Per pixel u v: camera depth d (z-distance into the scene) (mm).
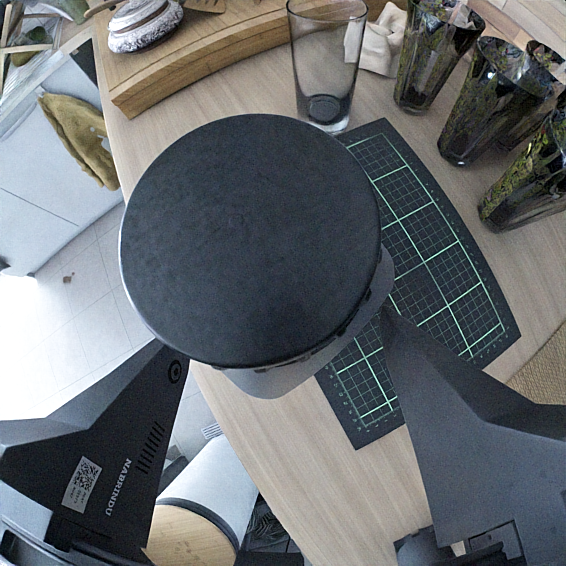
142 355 75
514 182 180
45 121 644
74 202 1079
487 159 263
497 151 263
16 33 458
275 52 315
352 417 237
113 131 321
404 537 208
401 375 79
